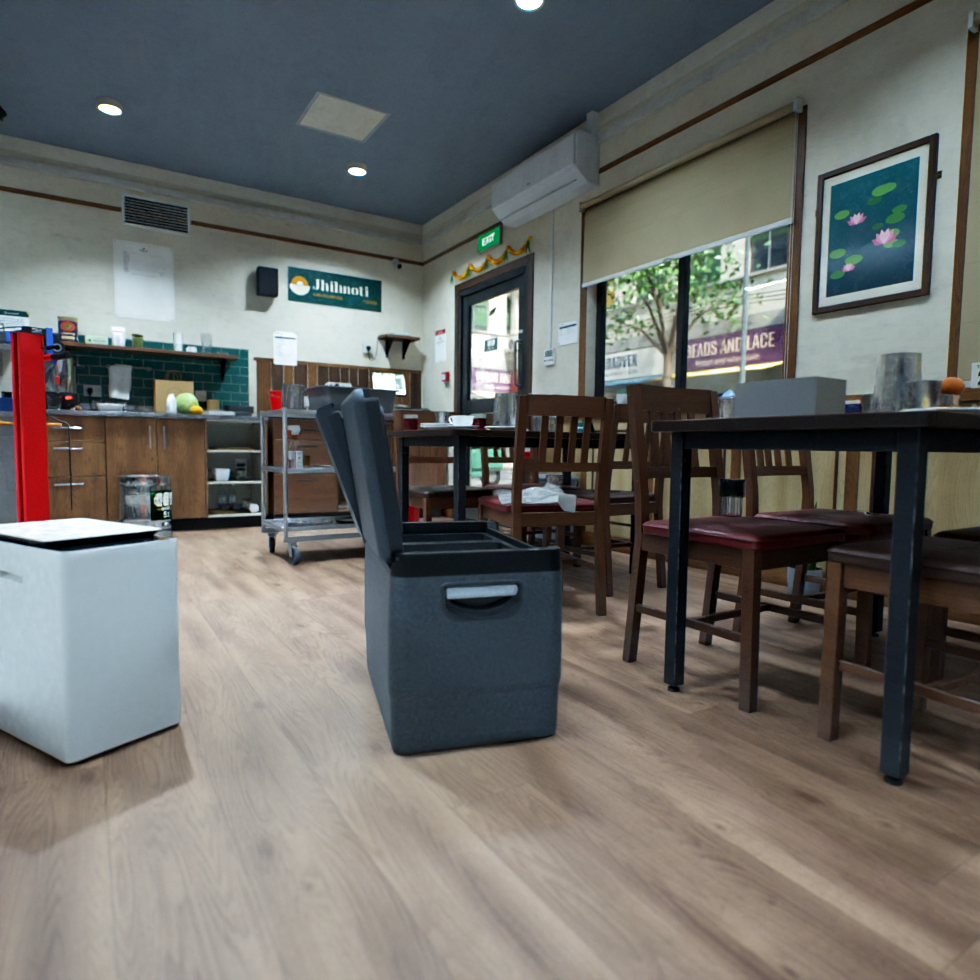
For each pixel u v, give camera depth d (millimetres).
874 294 2819
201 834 1108
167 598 1484
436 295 6294
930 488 2662
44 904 935
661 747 1454
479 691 1426
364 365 6267
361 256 6180
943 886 999
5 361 4785
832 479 3010
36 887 971
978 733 1548
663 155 3824
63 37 3555
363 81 3947
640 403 1990
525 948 864
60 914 916
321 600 2798
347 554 3997
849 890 987
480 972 824
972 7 2497
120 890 967
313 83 3975
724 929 903
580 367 4500
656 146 3868
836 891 984
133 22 3421
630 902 955
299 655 2060
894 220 2742
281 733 1500
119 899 947
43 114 4392
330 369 6088
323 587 3056
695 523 1850
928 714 1657
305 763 1360
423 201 5861
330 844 1085
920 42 2652
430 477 6069
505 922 911
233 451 5130
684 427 1656
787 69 3140
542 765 1364
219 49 3645
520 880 1000
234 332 5618
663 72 3798
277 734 1495
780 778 1323
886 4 2759
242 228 5597
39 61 3782
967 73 2510
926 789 1287
